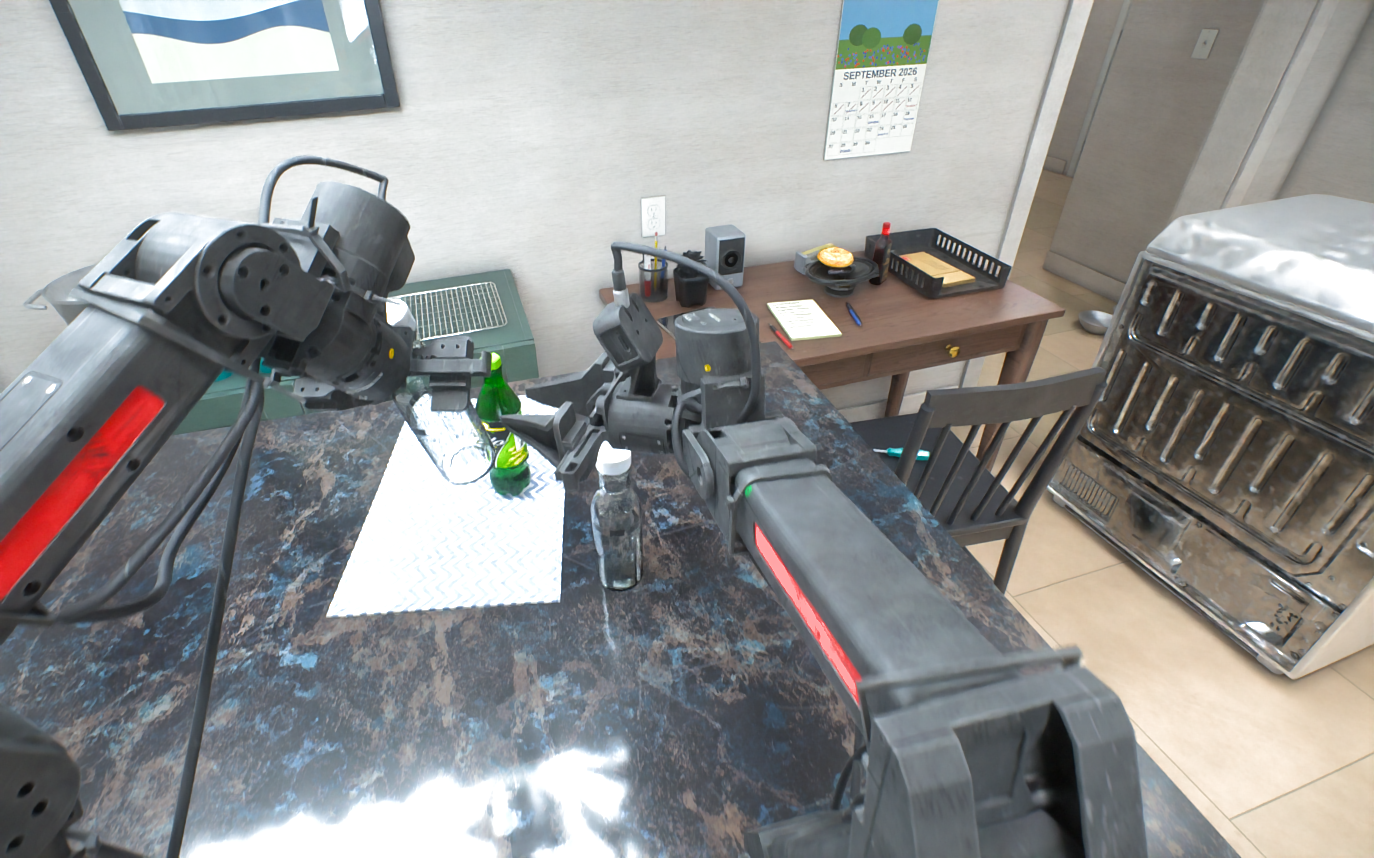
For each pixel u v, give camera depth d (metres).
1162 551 1.795
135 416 0.294
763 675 0.708
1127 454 1.857
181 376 0.309
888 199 2.025
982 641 0.251
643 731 0.660
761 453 0.398
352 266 0.389
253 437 0.345
